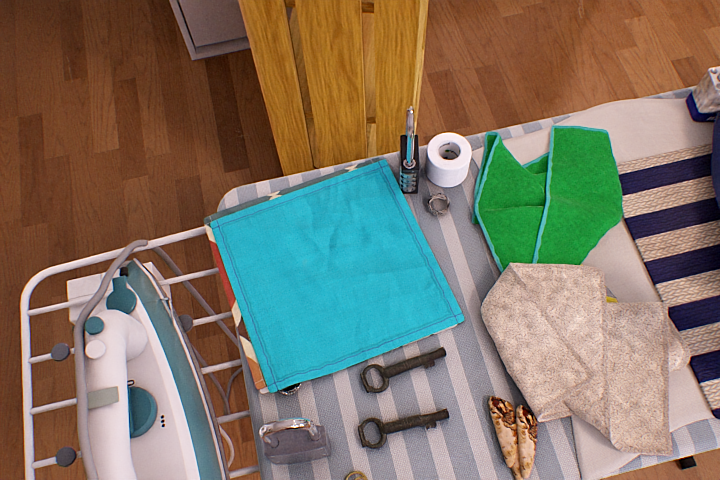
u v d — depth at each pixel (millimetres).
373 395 598
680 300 620
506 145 701
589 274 619
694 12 1923
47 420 1501
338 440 583
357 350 612
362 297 633
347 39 1098
